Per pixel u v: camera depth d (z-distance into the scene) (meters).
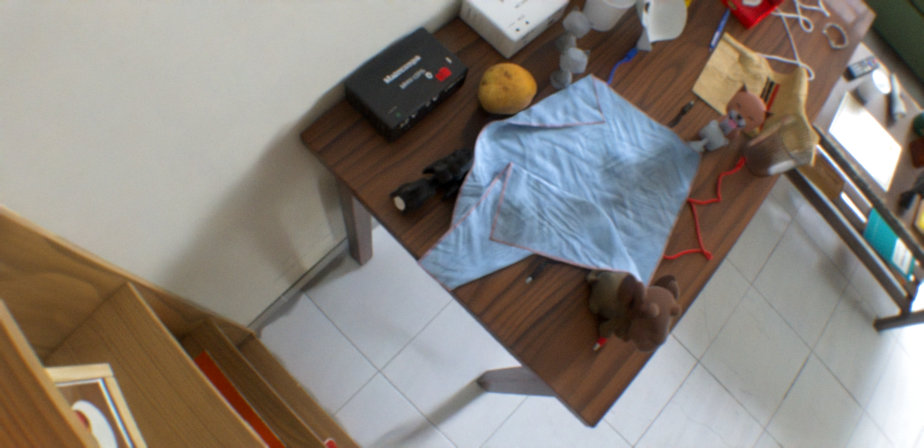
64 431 0.252
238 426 0.583
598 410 0.698
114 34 0.361
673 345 1.532
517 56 0.845
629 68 0.877
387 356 1.392
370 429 1.328
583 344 0.723
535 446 1.382
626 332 0.661
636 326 0.625
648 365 1.501
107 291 0.586
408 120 0.733
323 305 1.403
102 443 0.492
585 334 0.728
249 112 0.609
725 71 0.913
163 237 0.654
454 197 0.755
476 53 0.833
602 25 0.875
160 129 0.495
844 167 1.396
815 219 1.765
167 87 0.459
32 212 0.414
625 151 0.818
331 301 1.410
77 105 0.379
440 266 0.721
